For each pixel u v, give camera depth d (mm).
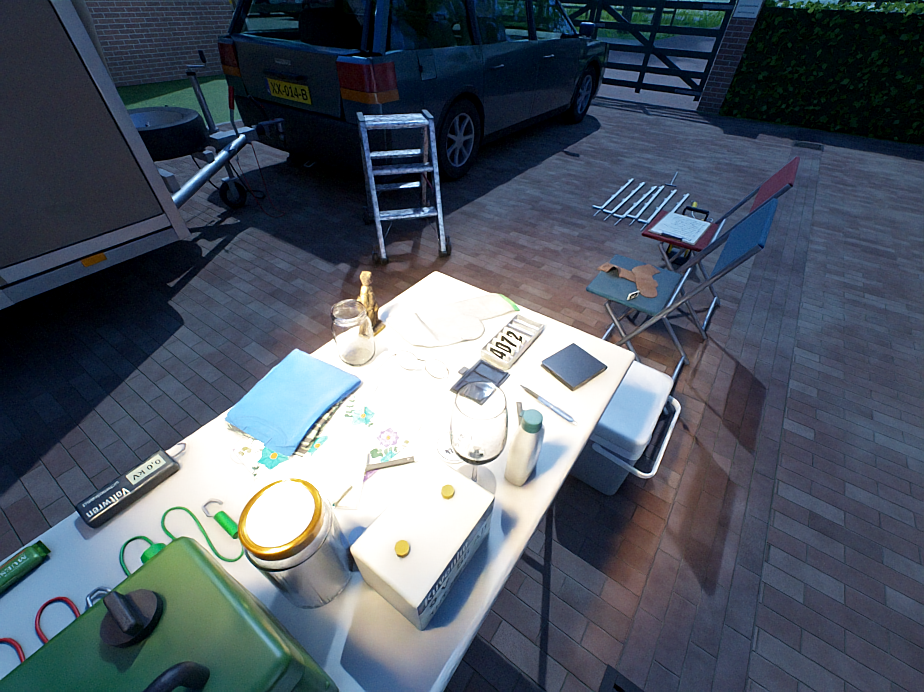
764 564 1264
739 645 1103
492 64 3397
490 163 4057
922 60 4667
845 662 1082
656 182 3773
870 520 1379
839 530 1350
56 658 307
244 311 2155
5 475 1421
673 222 2054
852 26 4846
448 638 500
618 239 2889
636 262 1750
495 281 2437
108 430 1572
